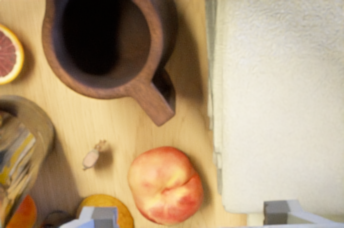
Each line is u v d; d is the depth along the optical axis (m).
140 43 0.750
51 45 0.593
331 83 0.578
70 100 0.791
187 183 0.762
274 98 0.584
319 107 0.586
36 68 0.778
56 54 0.600
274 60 0.571
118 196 0.838
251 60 0.571
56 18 0.588
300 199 0.635
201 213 0.842
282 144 0.598
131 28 0.744
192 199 0.756
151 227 0.854
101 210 0.285
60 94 0.789
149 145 0.809
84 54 0.731
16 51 0.735
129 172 0.767
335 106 0.585
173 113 0.622
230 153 0.605
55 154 0.820
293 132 0.595
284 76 0.577
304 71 0.574
